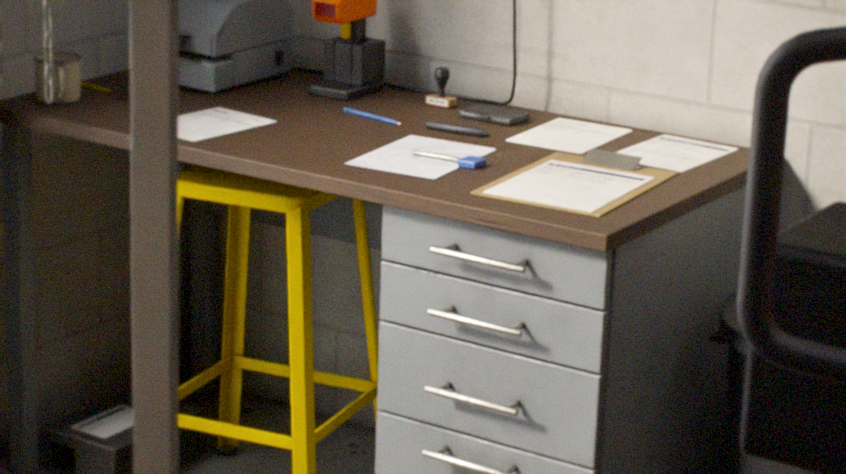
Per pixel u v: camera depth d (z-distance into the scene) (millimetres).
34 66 3876
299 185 3334
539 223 3092
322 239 4172
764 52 3535
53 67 3697
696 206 3285
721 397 3554
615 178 3333
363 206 3731
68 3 3923
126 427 3931
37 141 3922
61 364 4104
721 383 3542
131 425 3942
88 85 3853
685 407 3427
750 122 3580
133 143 928
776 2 3501
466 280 3233
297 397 3566
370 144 3511
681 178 3364
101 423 3946
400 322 3320
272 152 3435
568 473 3203
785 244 1902
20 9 3814
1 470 3943
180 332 4418
